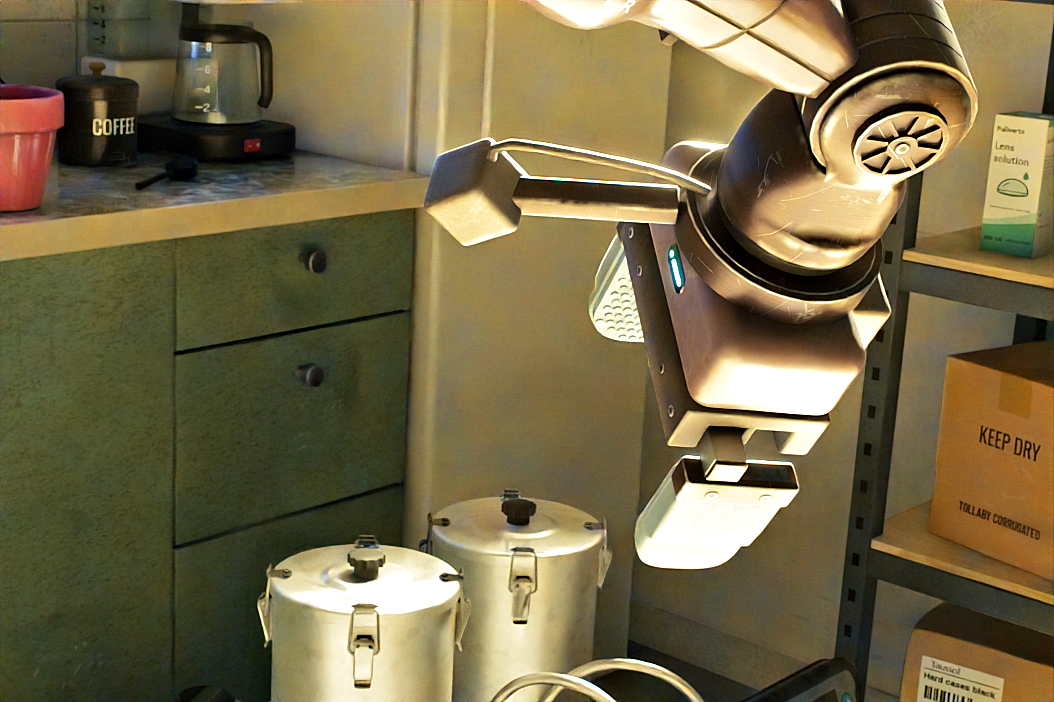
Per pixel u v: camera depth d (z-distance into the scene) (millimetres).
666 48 2711
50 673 2122
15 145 1942
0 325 1969
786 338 571
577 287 2672
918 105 512
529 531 1617
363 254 2362
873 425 2273
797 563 2941
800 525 2925
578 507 2789
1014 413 2214
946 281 2174
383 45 2432
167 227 2063
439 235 2427
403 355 2460
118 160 2310
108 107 2285
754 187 554
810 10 497
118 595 2174
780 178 546
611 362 2774
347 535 2452
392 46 2421
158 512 2193
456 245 2453
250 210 2150
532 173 2540
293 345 2303
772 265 571
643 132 2712
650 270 625
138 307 2105
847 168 533
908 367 2746
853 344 579
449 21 2354
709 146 618
